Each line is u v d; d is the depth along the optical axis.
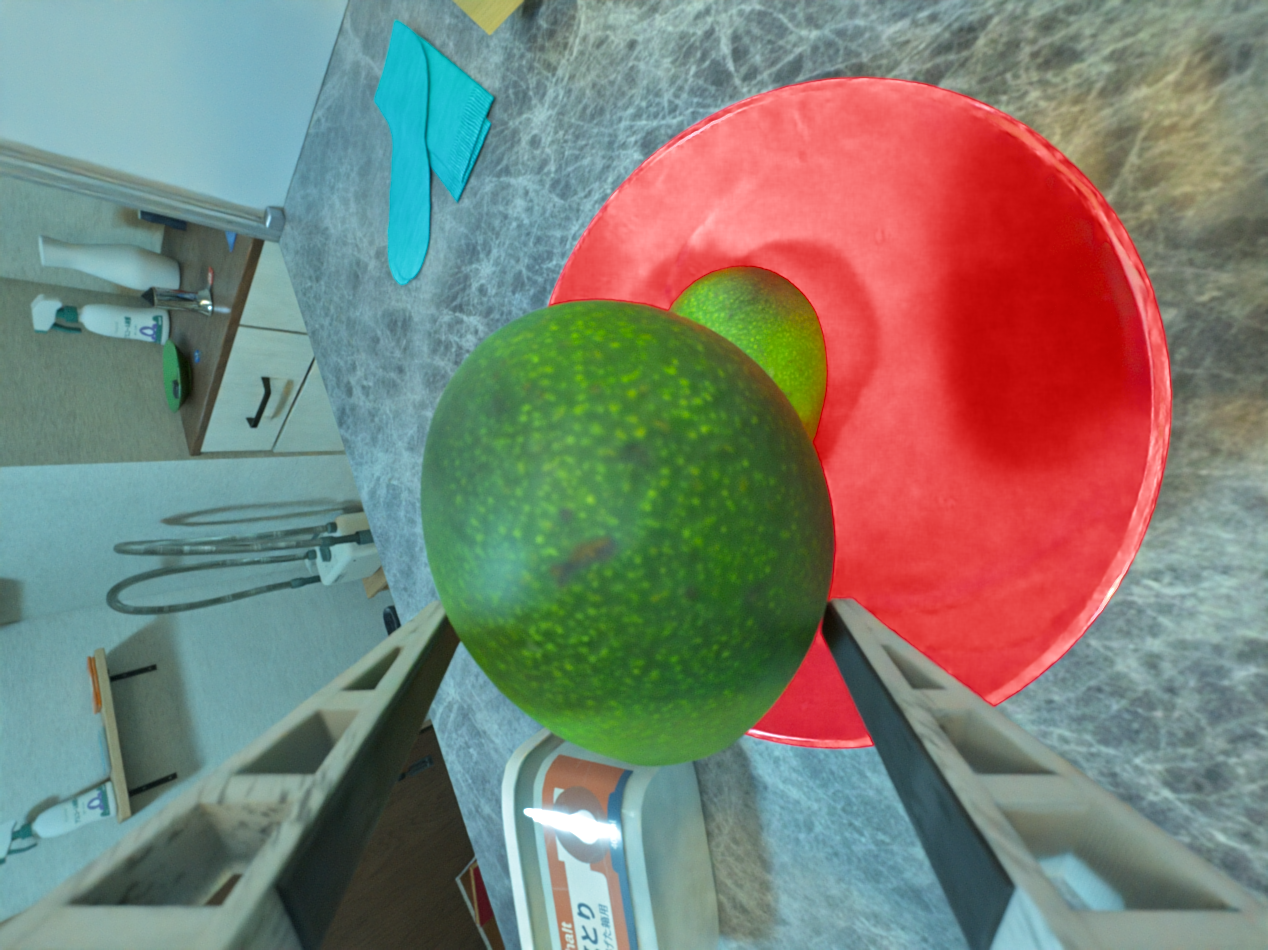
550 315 0.068
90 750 1.405
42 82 0.467
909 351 0.194
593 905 0.266
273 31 0.503
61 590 1.392
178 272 1.064
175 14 0.464
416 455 0.494
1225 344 0.164
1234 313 0.163
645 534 0.055
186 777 1.501
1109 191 0.178
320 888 0.053
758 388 0.068
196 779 1.513
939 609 0.170
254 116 0.558
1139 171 0.173
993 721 0.065
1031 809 0.055
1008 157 0.133
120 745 1.446
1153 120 0.170
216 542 1.369
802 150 0.175
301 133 0.592
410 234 0.461
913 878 0.237
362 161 0.516
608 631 0.057
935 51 0.207
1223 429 0.166
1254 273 0.160
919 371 0.193
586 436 0.055
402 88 0.443
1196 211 0.166
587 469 0.055
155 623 1.622
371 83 0.492
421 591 0.509
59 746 1.373
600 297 0.239
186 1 0.460
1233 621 0.168
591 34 0.318
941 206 0.156
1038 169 0.128
